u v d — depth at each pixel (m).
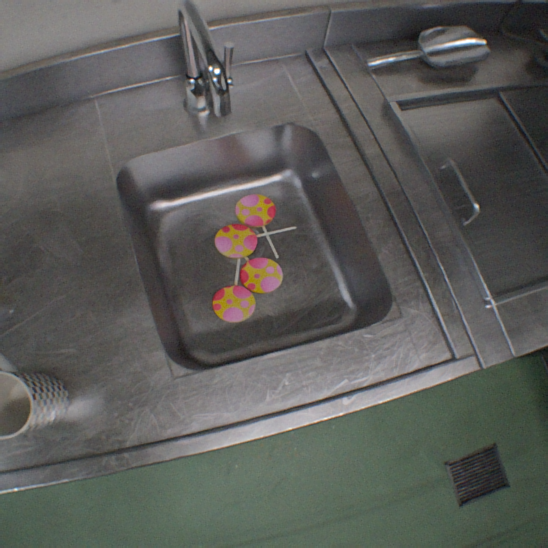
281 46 0.664
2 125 0.640
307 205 0.796
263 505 1.305
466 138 0.649
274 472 1.336
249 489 1.318
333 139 0.650
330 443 1.367
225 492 1.312
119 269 0.585
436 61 0.690
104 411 0.535
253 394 0.549
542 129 0.651
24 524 1.244
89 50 0.566
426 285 0.587
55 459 0.515
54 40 0.538
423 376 0.553
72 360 0.551
